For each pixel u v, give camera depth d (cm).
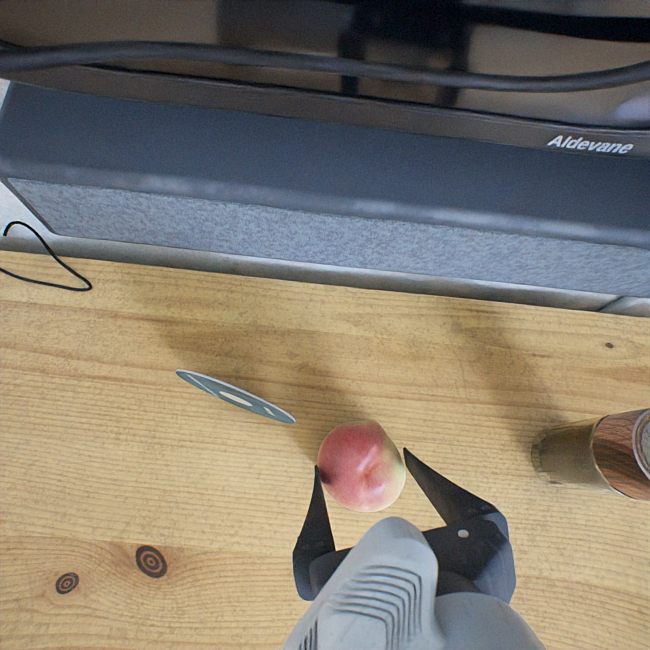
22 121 26.3
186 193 26.2
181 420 43.6
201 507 41.1
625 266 29.6
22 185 26.4
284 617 38.5
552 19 16.9
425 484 33.4
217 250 32.2
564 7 16.6
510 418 46.2
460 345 48.6
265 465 42.7
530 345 49.2
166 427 43.3
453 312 50.0
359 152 27.4
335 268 53.8
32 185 26.3
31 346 45.1
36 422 42.5
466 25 17.1
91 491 40.8
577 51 17.9
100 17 18.2
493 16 16.8
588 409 47.2
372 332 48.4
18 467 41.1
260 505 41.5
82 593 38.0
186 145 26.6
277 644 37.8
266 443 43.4
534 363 48.5
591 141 22.2
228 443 43.2
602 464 34.6
